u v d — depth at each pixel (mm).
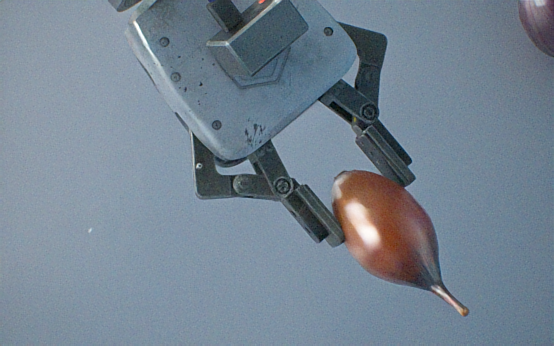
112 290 1030
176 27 878
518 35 1112
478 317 1022
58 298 1028
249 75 826
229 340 1015
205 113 875
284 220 1051
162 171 1067
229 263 1038
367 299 1027
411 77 1098
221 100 876
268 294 1029
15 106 1089
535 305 1025
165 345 1014
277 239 1045
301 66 883
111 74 1099
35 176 1066
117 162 1070
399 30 1114
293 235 1047
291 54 883
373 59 912
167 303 1026
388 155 897
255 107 877
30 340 1016
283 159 1071
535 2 1050
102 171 1067
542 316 1022
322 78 884
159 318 1022
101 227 1049
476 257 1040
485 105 1088
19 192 1061
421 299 1027
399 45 1109
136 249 1043
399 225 871
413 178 898
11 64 1103
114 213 1054
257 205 1056
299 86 882
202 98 875
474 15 1119
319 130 1080
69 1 1125
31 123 1083
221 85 877
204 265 1038
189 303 1026
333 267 1037
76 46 1109
